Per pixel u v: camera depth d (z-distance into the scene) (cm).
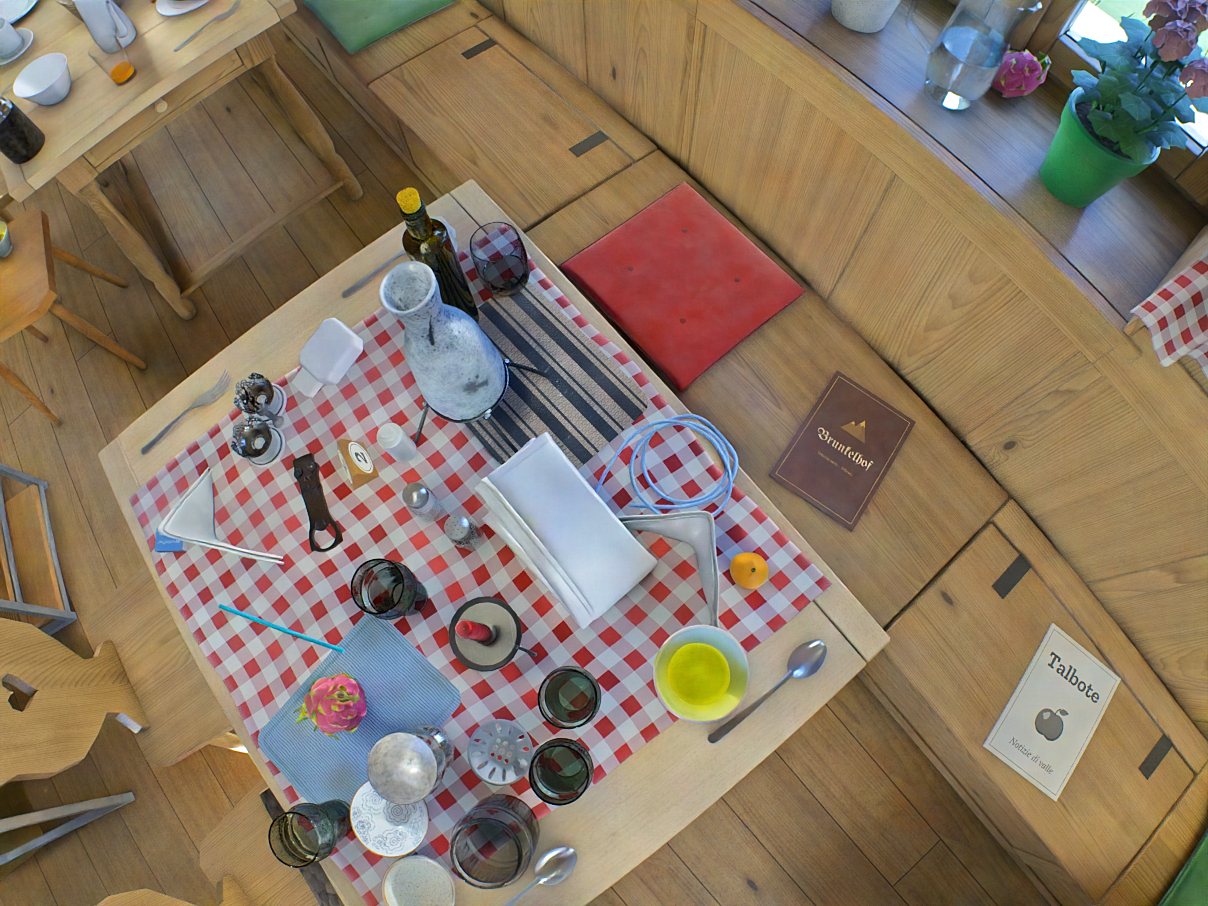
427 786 73.0
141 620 115.8
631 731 82.1
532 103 152.9
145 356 185.3
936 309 109.6
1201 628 93.8
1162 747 104.8
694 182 144.5
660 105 137.3
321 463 93.7
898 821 143.9
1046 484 111.6
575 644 85.6
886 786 146.6
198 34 126.5
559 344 98.5
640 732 82.1
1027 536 118.8
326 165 184.0
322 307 101.8
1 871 137.7
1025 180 85.7
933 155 87.1
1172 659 104.4
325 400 96.7
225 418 96.1
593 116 151.2
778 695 83.2
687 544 89.5
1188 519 85.4
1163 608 100.2
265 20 128.3
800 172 116.0
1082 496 104.8
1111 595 110.9
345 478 92.9
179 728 109.6
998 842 140.8
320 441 94.7
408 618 86.8
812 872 140.9
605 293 132.1
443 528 90.6
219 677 84.3
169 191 205.9
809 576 87.8
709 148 134.0
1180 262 78.0
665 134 143.7
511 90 154.6
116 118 120.9
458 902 75.5
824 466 122.9
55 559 162.1
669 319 129.9
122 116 121.6
